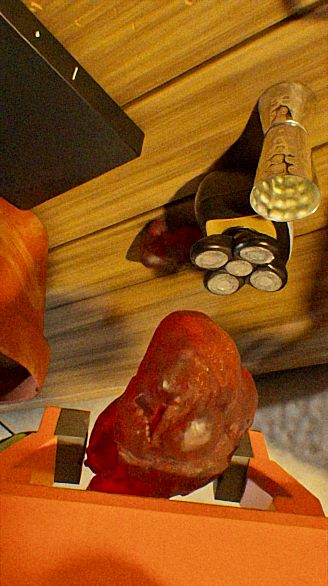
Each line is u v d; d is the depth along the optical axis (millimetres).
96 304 672
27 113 413
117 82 413
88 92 401
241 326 521
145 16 366
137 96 422
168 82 416
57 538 121
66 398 624
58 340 682
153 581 115
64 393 625
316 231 524
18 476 147
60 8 369
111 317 642
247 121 429
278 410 486
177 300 591
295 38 366
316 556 127
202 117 431
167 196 514
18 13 360
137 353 587
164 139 455
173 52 386
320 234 519
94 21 373
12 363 562
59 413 178
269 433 480
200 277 587
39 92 395
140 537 125
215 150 458
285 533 132
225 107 420
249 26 362
